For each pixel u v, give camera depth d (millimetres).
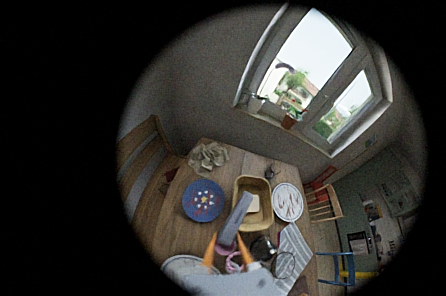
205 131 599
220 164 422
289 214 431
